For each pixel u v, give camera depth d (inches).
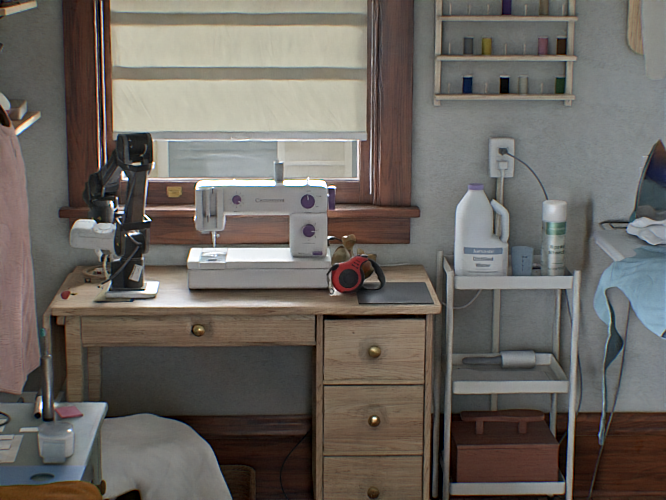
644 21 168.66
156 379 180.29
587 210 178.19
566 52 173.82
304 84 174.07
